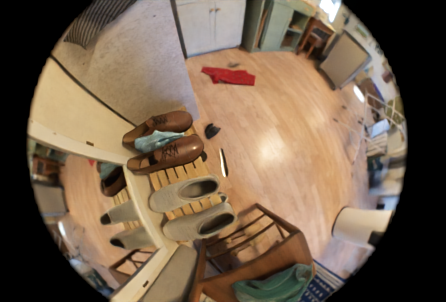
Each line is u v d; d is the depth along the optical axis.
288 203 0.637
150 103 0.450
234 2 0.455
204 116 0.808
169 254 0.283
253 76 0.917
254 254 0.538
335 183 0.645
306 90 0.901
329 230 0.517
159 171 0.421
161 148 0.349
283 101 0.848
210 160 0.727
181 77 0.408
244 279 0.174
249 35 0.842
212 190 0.372
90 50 0.098
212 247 0.567
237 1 0.445
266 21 0.606
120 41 0.148
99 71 0.176
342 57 0.521
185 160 0.389
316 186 0.655
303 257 0.180
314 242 0.507
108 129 0.308
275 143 0.752
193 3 0.404
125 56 0.201
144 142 0.384
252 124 0.789
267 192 0.666
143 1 0.075
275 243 0.555
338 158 0.705
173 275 0.189
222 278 0.179
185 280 0.187
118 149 0.341
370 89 0.738
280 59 1.033
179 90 0.473
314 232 0.541
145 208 0.346
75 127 0.146
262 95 0.860
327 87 0.951
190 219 0.319
